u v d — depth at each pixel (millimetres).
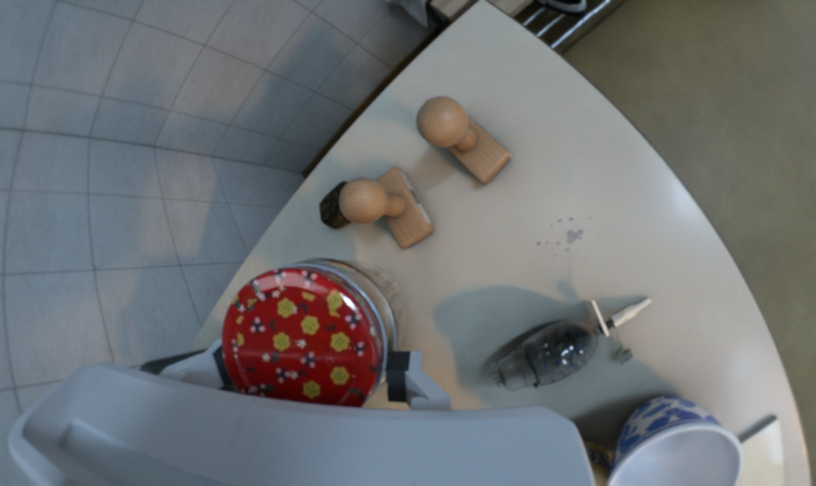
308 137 1107
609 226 209
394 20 868
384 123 290
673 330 186
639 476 172
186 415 84
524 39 230
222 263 707
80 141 510
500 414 93
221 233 758
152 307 500
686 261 182
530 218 235
